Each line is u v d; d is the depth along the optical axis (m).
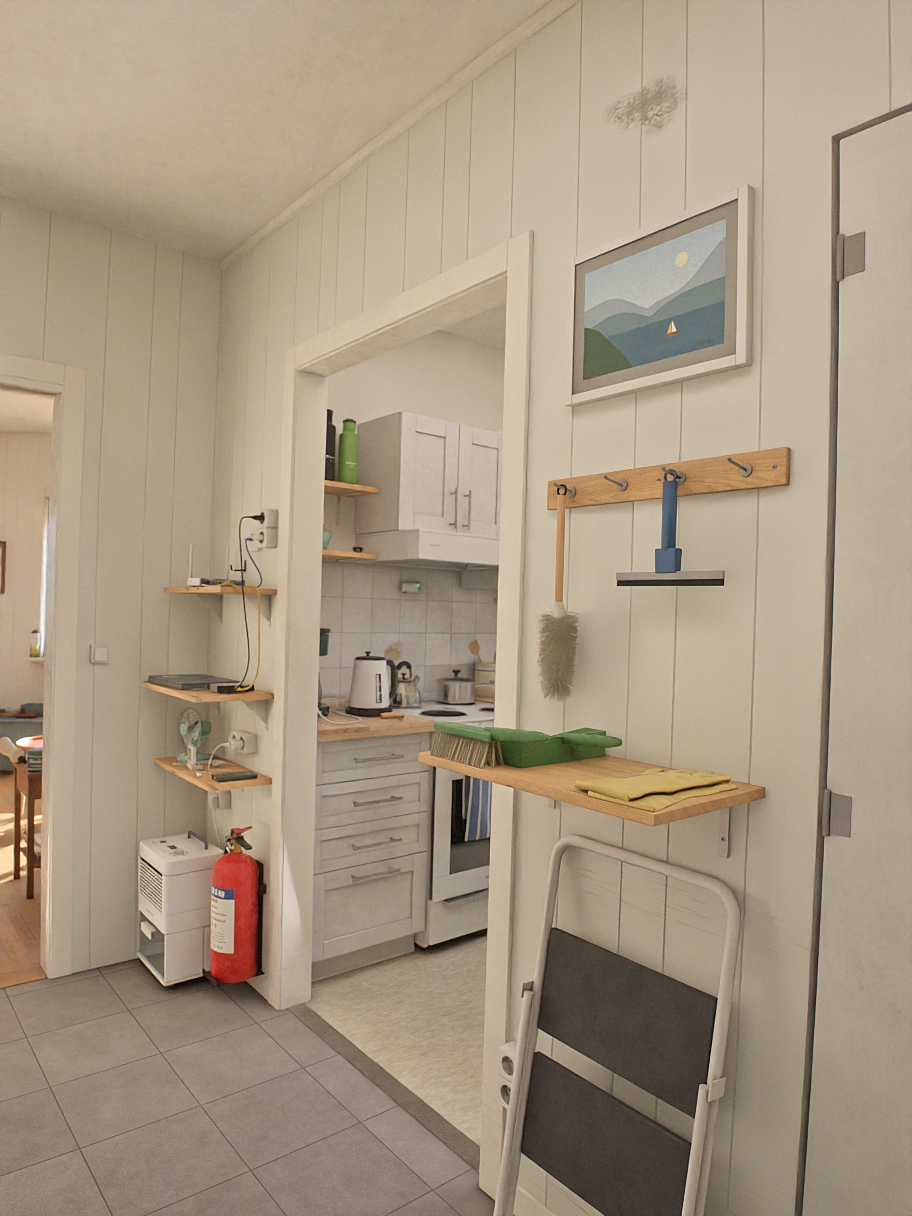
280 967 2.500
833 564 1.195
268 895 2.577
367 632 3.426
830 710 1.167
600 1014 1.420
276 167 2.307
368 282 2.186
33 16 1.685
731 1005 1.278
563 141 1.616
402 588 3.512
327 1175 1.752
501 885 1.697
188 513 2.917
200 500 2.945
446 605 3.704
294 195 2.469
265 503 2.651
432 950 2.989
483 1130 1.722
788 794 1.215
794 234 1.223
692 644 1.357
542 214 1.661
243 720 2.749
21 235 2.528
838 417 1.166
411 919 2.892
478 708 3.363
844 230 1.161
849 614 1.149
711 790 1.193
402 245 2.062
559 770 1.336
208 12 1.678
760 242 1.269
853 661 1.143
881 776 1.107
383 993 2.634
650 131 1.443
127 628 2.784
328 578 3.296
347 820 2.707
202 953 2.640
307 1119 1.951
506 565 1.707
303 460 2.512
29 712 5.926
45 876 2.664
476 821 2.940
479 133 1.828
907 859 1.076
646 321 1.424
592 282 1.526
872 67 1.127
